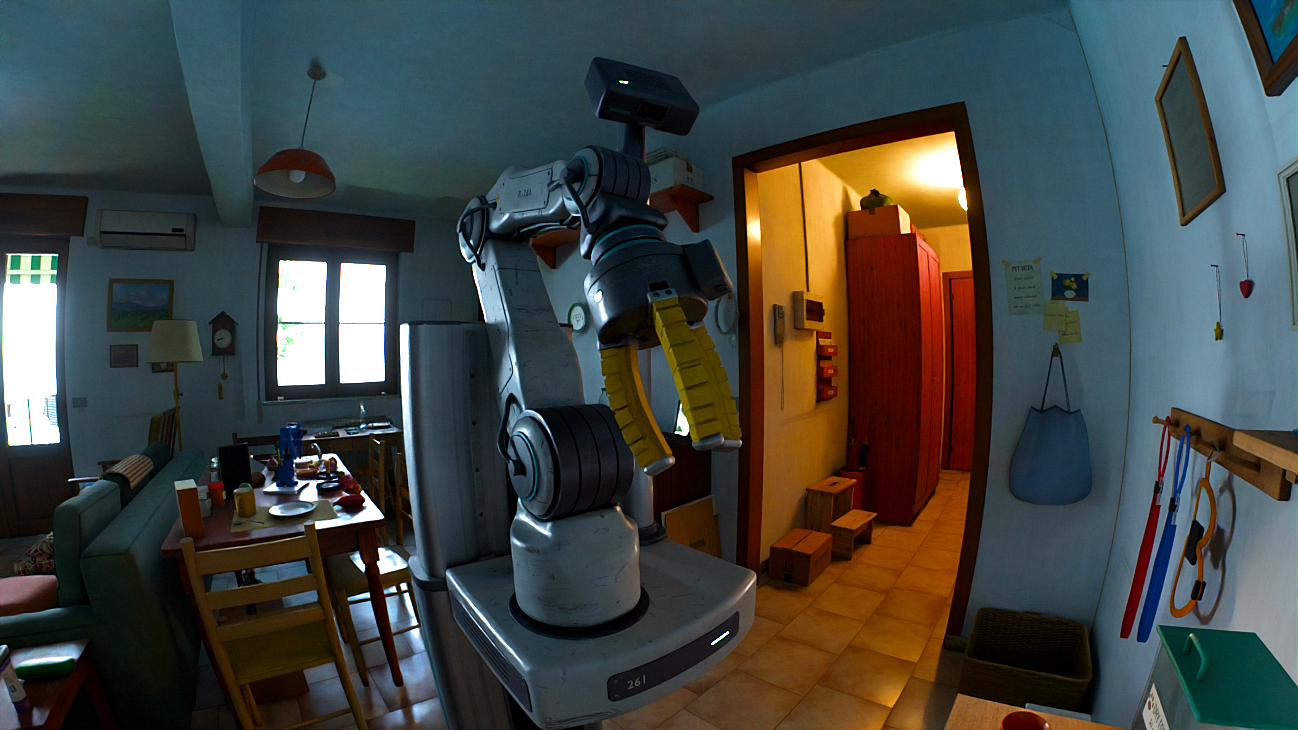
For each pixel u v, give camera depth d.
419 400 0.520
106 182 1.852
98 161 1.591
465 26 1.552
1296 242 0.260
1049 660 1.239
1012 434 1.476
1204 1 0.321
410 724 1.221
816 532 2.683
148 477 1.370
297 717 1.098
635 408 0.342
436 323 0.528
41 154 1.258
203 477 1.573
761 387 2.402
